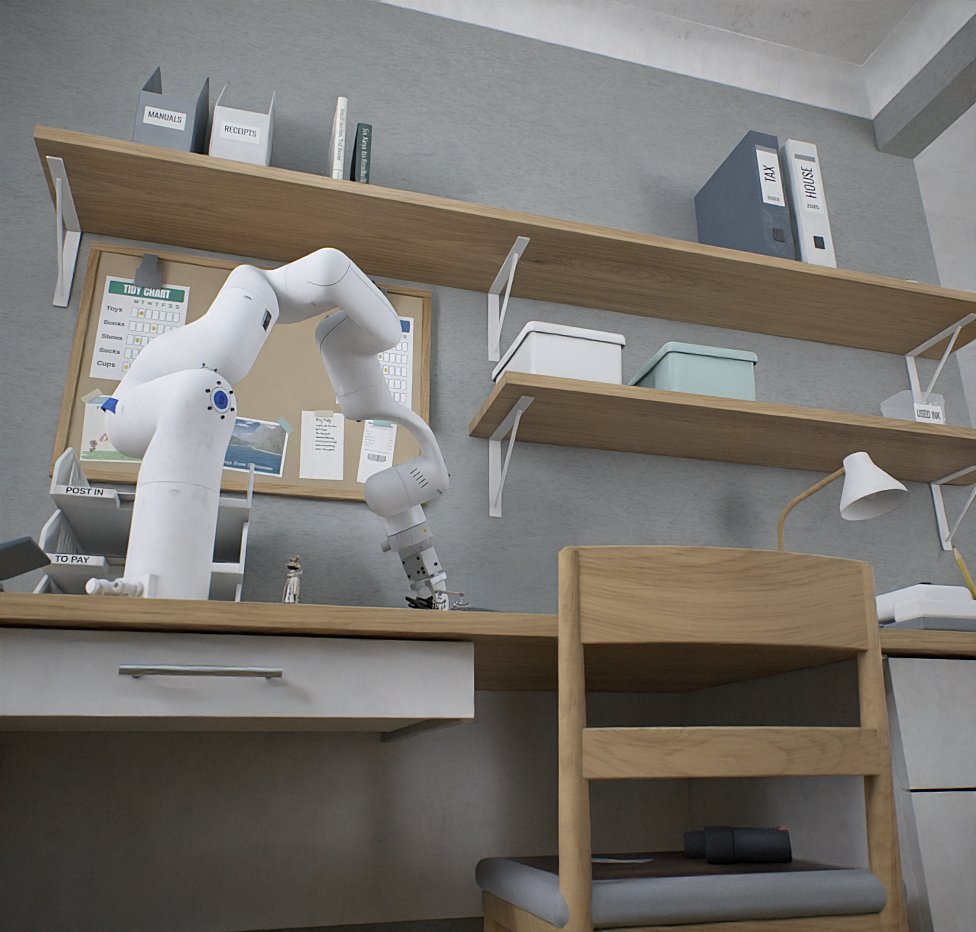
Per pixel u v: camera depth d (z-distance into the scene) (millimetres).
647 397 1589
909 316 2000
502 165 2009
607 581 937
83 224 1625
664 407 1621
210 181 1515
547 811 1488
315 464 1616
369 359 1365
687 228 2114
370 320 1291
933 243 3201
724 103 2306
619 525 1778
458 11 2122
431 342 1793
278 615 888
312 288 1237
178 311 1639
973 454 1886
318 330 1361
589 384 1561
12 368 1524
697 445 1809
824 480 1734
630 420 1678
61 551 1218
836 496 1970
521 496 1734
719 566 955
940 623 1163
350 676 917
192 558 988
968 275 3410
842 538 1935
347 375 1353
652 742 894
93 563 1116
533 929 950
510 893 1014
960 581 1992
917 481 2057
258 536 1552
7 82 1708
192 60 1854
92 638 856
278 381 1651
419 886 1387
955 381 2208
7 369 1521
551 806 1492
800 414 1683
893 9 2219
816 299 1922
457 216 1620
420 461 1411
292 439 1620
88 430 1514
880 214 2340
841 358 2119
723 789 1466
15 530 1436
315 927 1370
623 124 2169
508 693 1537
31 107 1705
